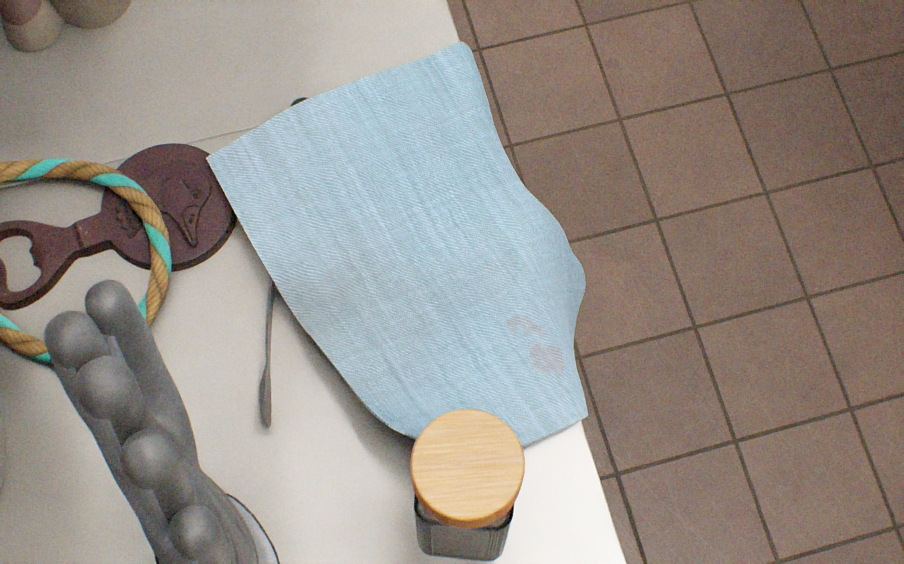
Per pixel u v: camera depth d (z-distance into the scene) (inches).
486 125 28.49
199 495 19.14
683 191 67.22
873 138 68.46
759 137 68.40
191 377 26.45
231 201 27.26
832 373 63.76
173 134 28.43
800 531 60.95
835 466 62.08
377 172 27.53
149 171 27.81
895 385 63.57
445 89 28.74
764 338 64.38
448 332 26.48
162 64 29.06
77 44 29.23
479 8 71.07
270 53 29.18
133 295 27.07
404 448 25.96
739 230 66.47
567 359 26.70
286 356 26.63
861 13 71.25
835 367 63.87
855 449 62.39
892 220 66.76
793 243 66.24
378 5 29.66
